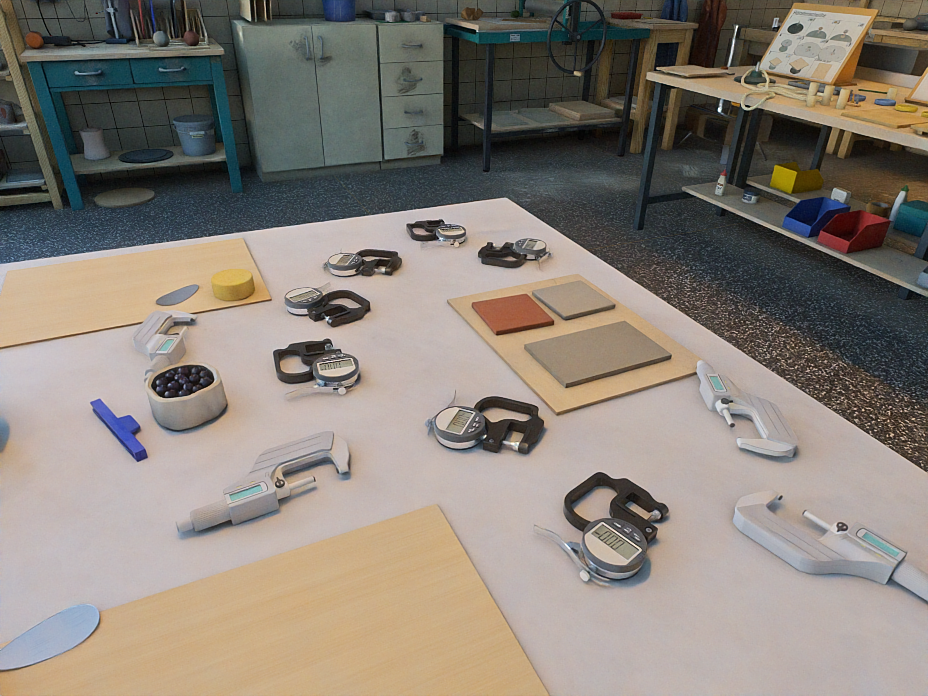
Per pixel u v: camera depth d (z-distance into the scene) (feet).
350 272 3.792
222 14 12.921
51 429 2.555
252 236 4.304
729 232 11.661
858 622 1.884
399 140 14.141
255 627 1.815
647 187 11.265
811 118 7.961
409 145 14.290
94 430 2.555
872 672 1.752
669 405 2.777
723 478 2.394
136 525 2.142
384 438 2.550
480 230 4.482
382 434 2.571
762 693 1.696
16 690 1.648
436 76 13.809
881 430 6.819
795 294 9.552
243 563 2.019
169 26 12.533
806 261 10.609
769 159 15.981
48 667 1.702
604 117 15.448
